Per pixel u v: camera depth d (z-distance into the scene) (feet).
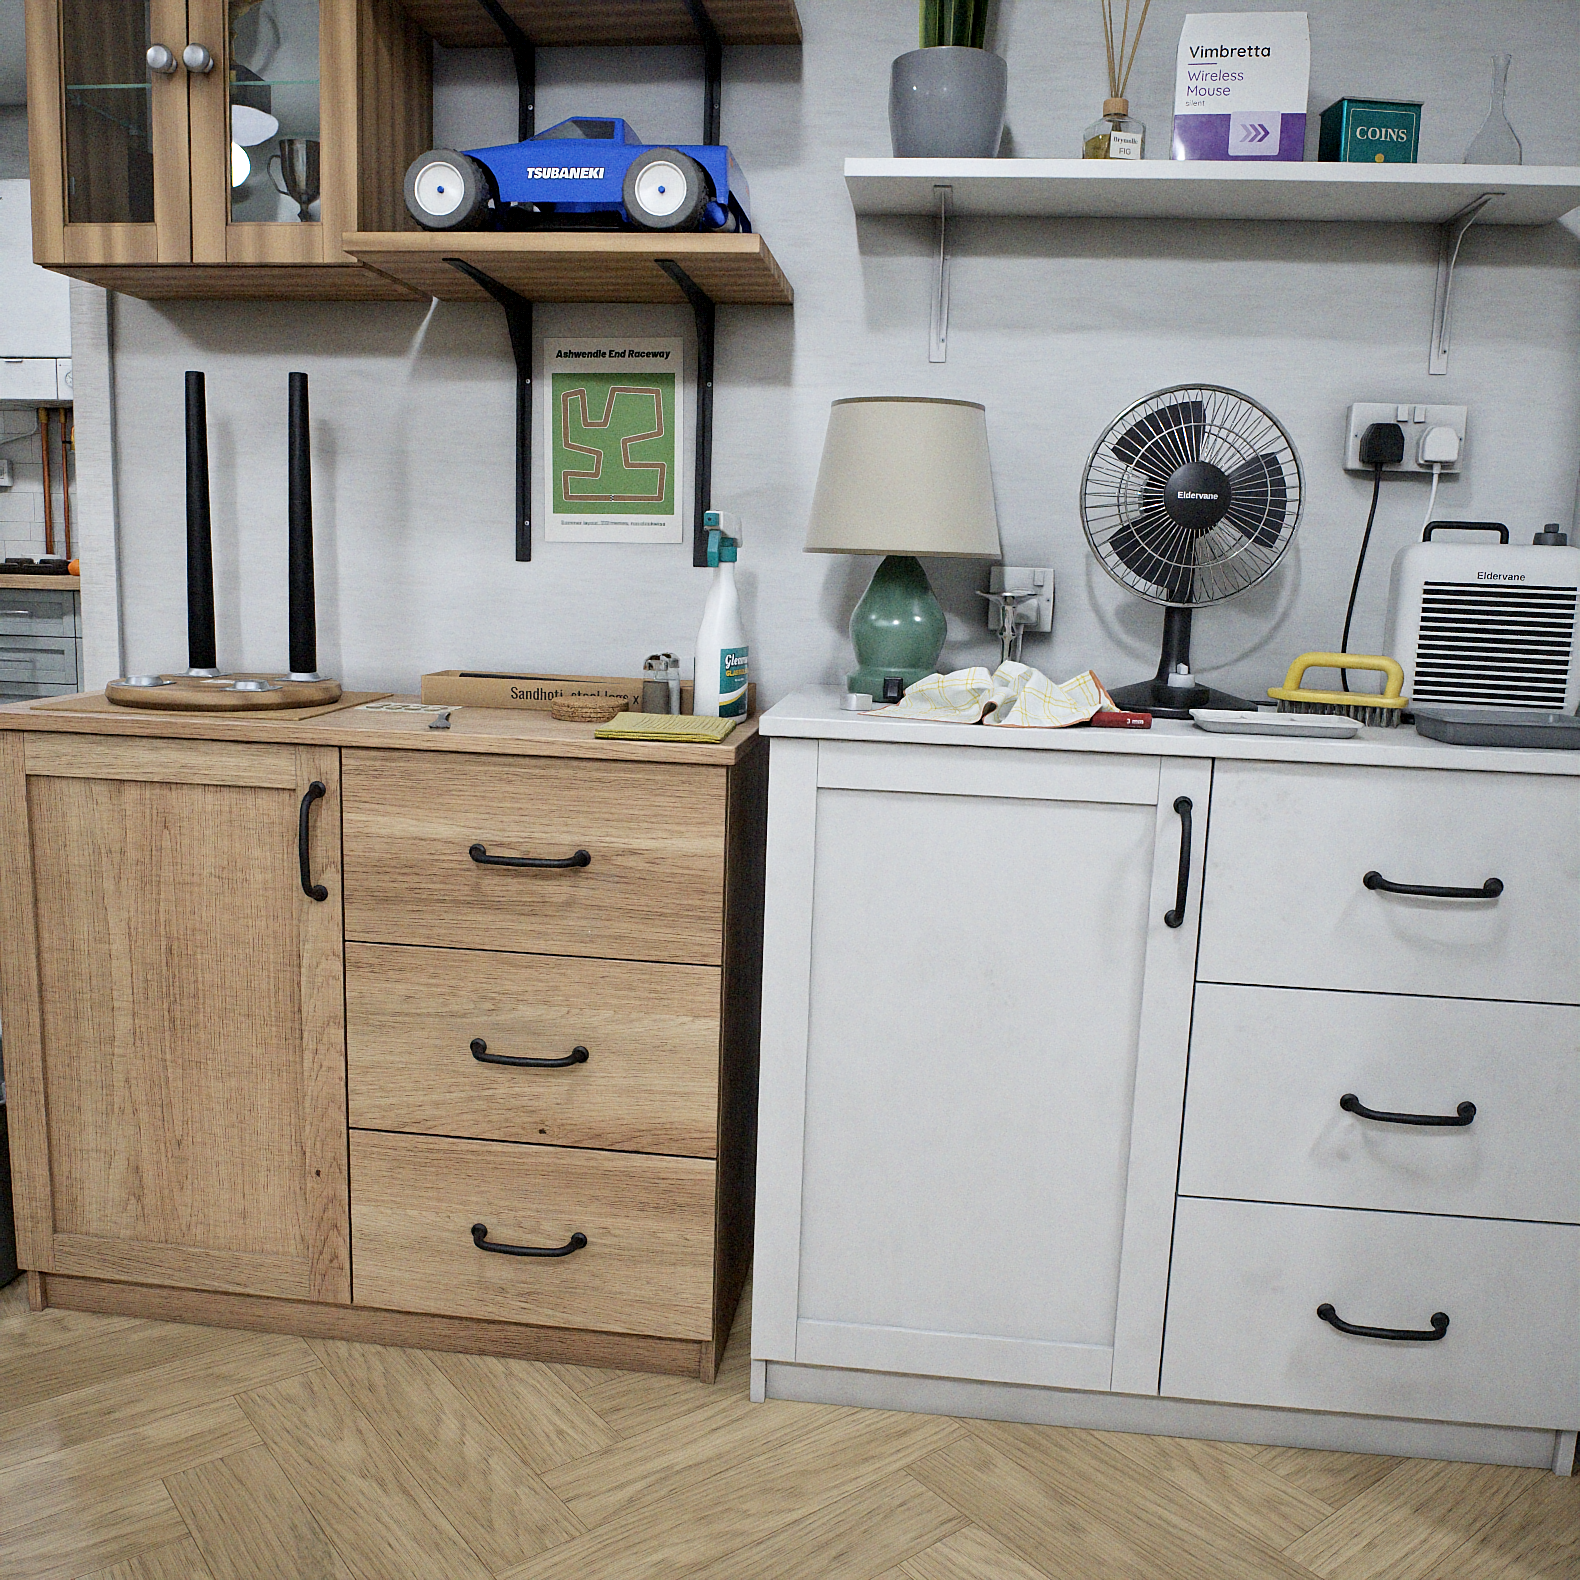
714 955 5.516
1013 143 6.170
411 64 6.163
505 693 6.343
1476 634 5.546
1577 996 5.055
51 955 5.888
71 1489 5.054
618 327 6.496
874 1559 4.865
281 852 5.691
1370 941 5.112
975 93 5.630
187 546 6.343
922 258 6.291
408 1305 5.916
